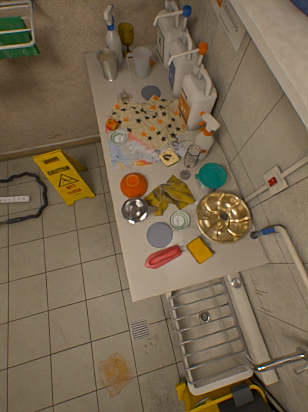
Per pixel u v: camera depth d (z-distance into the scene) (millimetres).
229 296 1154
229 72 780
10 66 1181
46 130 1714
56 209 1766
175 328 1093
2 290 1536
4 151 1825
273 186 671
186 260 808
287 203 639
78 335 1450
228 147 925
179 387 1267
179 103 992
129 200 810
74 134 1847
